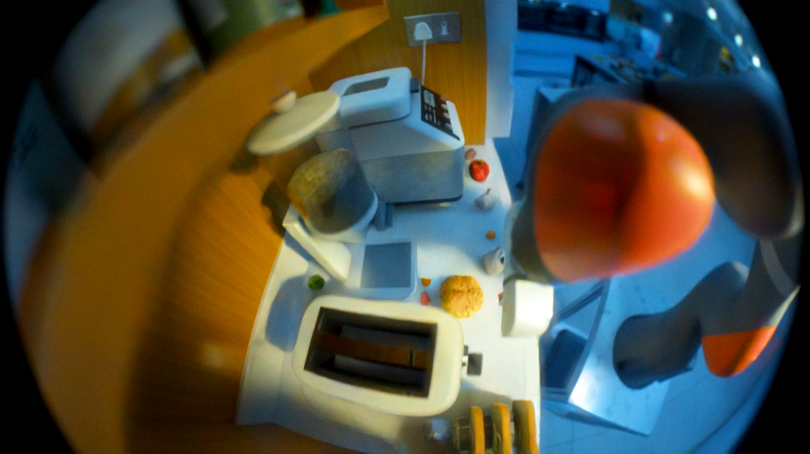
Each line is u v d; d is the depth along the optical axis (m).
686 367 0.216
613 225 0.088
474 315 0.461
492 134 0.795
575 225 0.114
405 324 0.298
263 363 0.395
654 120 0.065
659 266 1.082
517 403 0.298
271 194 0.496
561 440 0.716
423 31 0.471
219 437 0.194
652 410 0.265
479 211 0.620
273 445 0.250
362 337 0.363
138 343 0.156
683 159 0.053
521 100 2.700
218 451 0.154
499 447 0.240
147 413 0.120
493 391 0.359
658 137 0.061
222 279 0.344
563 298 1.209
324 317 0.332
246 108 0.053
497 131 0.781
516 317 0.236
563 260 0.145
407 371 0.318
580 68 1.688
